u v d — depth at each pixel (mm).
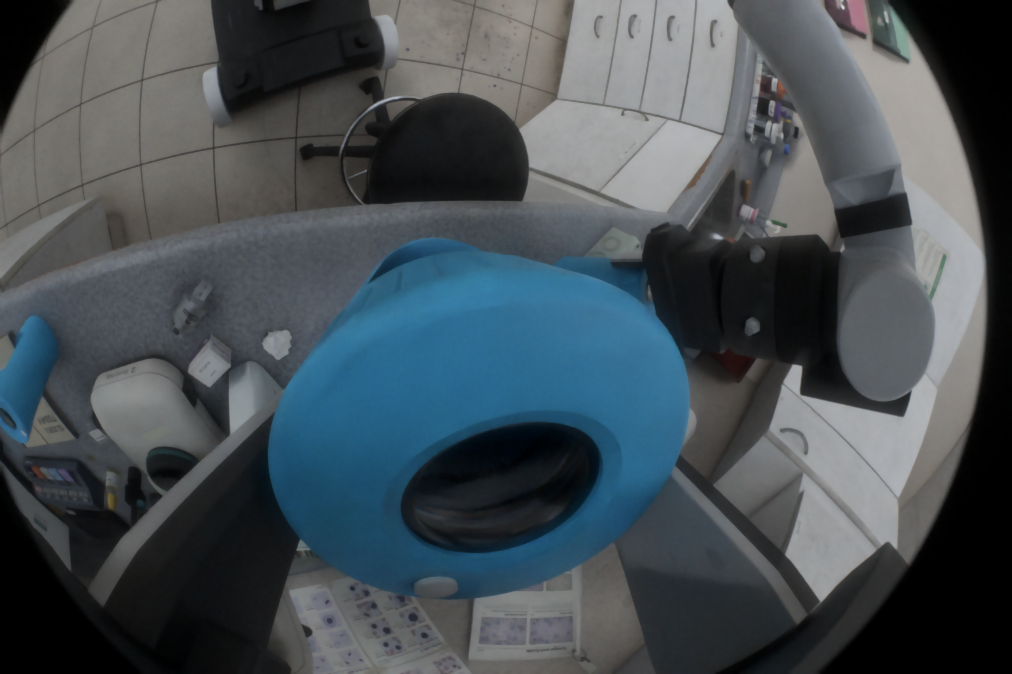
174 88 504
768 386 845
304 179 963
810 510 276
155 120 515
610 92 972
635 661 257
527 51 1104
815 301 107
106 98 322
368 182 576
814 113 80
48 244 197
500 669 291
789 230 917
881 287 56
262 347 277
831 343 104
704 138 714
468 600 431
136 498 151
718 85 631
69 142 270
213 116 554
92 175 414
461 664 297
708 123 711
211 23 451
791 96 94
